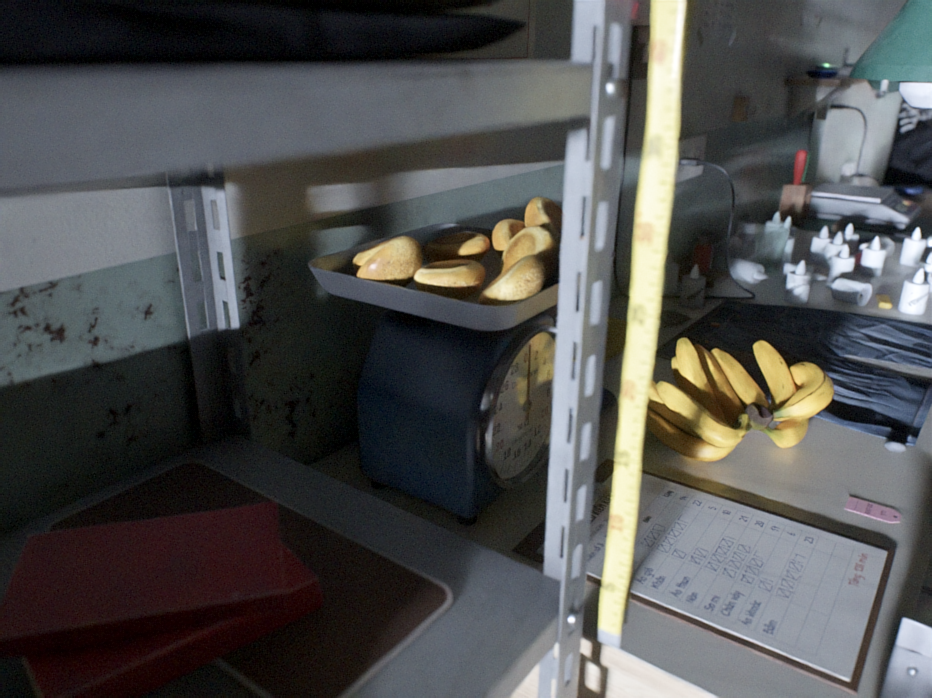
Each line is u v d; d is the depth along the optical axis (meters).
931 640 0.632
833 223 2.354
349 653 0.521
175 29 0.262
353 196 0.914
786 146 2.366
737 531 0.821
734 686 0.628
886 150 3.835
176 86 0.228
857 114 3.092
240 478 0.733
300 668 0.509
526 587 0.589
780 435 0.971
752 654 0.661
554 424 0.556
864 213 2.311
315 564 0.610
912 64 1.035
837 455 0.983
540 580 0.597
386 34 0.360
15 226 0.617
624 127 1.448
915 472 0.945
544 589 0.587
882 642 0.676
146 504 0.687
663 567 0.764
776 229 1.980
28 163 0.199
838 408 1.100
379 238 0.968
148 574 0.522
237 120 0.246
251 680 0.499
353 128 0.288
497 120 0.361
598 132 0.438
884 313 1.505
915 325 1.431
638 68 1.351
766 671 0.643
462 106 0.337
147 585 0.511
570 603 0.569
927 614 0.707
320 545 0.633
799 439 0.987
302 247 0.868
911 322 1.449
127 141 0.219
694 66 1.650
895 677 0.617
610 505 0.866
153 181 0.704
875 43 1.103
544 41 1.166
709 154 1.843
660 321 1.422
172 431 0.783
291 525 0.659
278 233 0.835
